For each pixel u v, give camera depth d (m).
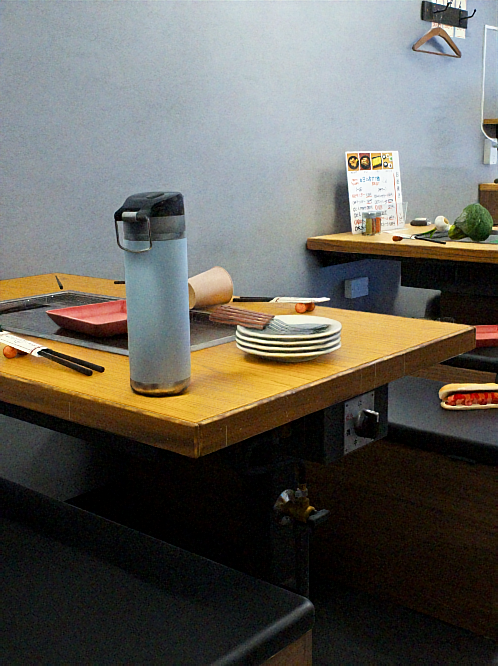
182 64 2.549
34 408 1.193
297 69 2.962
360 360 1.286
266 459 1.370
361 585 2.008
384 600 1.973
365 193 3.210
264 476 1.379
